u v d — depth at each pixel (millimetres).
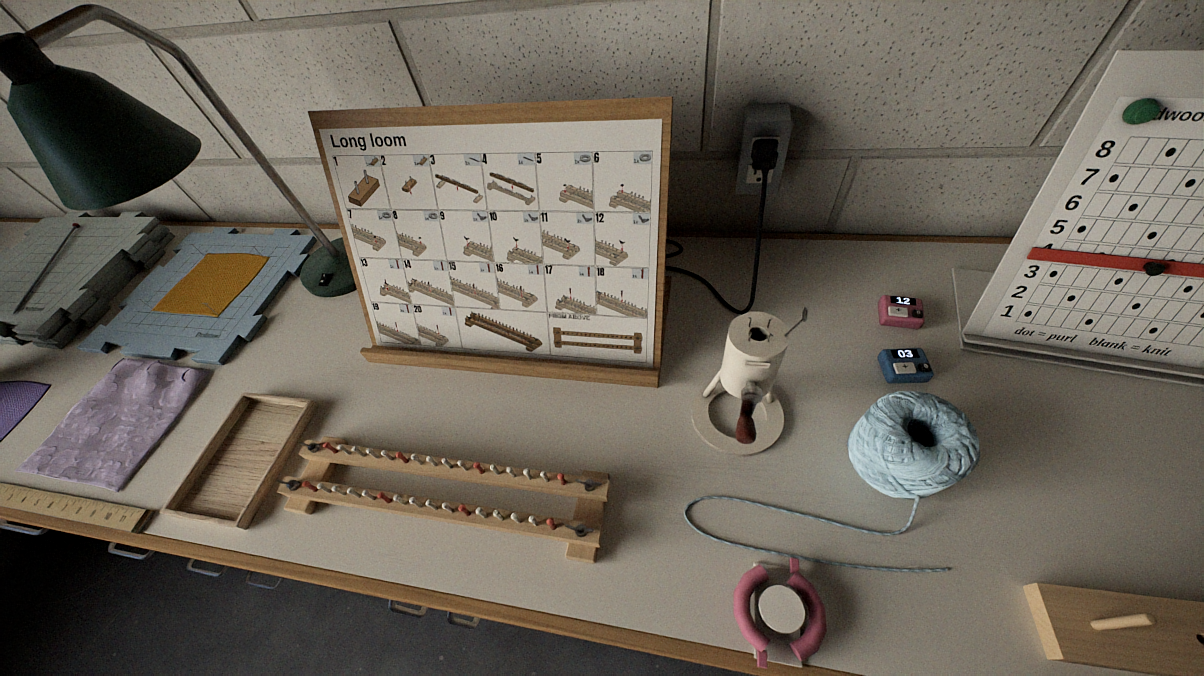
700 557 493
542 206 556
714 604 466
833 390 585
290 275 854
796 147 642
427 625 1290
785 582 466
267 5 612
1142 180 460
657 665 1170
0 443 710
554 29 575
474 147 542
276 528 573
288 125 763
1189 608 402
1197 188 450
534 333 640
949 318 624
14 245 1043
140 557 910
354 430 641
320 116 566
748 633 431
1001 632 425
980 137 589
